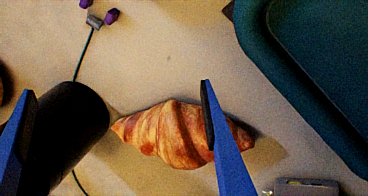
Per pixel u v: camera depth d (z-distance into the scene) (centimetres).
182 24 31.8
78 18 34.8
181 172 39.5
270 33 29.0
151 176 41.1
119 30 34.0
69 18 35.1
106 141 40.8
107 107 38.6
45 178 30.7
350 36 27.2
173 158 33.2
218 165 14.8
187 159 32.9
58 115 33.7
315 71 29.2
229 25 30.5
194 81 34.0
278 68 28.5
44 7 35.4
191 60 33.1
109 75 36.6
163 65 34.2
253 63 31.4
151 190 42.1
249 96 32.9
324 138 30.1
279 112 32.7
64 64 37.8
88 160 43.1
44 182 31.0
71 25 35.4
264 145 34.7
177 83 34.6
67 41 36.3
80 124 34.8
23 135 15.4
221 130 15.2
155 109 34.5
